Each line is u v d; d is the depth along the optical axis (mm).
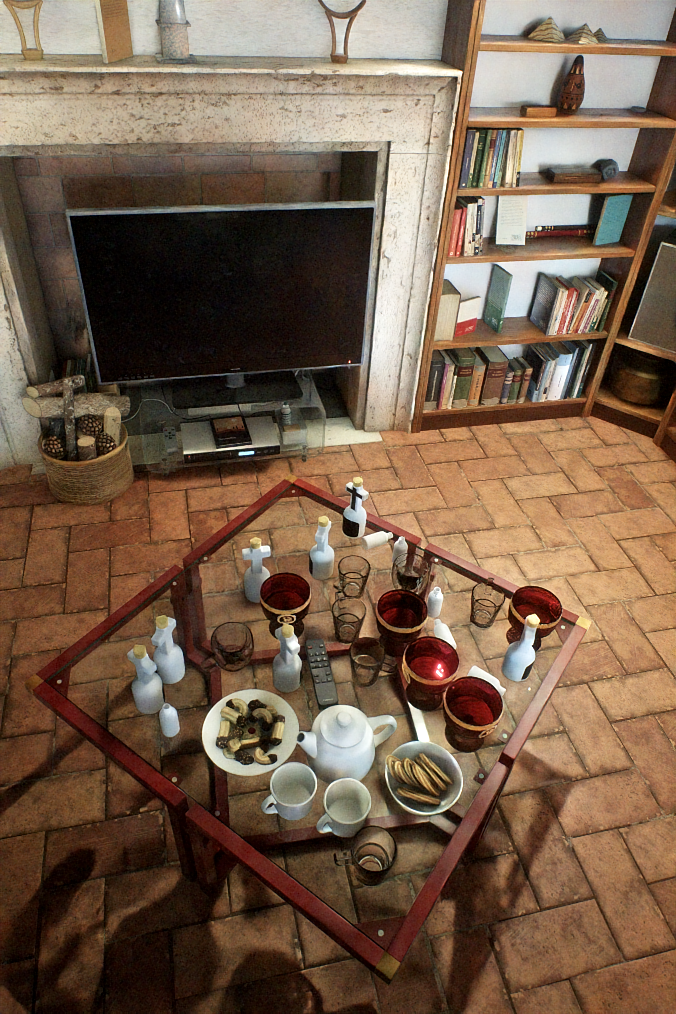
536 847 1670
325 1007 1405
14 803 1691
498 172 2346
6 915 1504
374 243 2453
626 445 2979
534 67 2321
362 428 2970
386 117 2171
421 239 2451
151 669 1384
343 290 2412
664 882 1620
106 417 2475
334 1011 1400
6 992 1397
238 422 2724
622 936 1529
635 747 1886
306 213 2210
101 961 1447
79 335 2935
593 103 2440
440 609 1711
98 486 2485
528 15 2216
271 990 1423
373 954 1156
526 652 1537
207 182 2655
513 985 1449
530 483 2748
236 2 2033
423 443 2921
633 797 1777
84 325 2912
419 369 2767
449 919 1540
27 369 2468
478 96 2342
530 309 2935
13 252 2302
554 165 2555
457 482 2731
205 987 1421
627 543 2507
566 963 1484
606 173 2503
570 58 2327
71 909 1520
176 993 1411
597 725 1933
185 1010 1390
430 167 2296
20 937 1473
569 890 1598
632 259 2661
